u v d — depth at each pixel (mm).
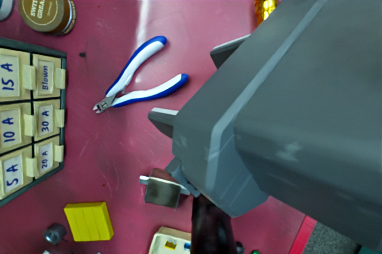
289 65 57
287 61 59
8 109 181
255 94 56
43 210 312
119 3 227
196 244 174
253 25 225
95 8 230
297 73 53
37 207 311
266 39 72
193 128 59
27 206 312
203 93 69
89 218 295
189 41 233
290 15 76
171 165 69
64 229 316
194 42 233
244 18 224
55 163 266
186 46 235
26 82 191
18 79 185
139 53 222
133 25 232
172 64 242
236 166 60
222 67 75
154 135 267
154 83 249
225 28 228
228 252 161
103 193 297
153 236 313
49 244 330
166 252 316
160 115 108
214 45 233
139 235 314
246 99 55
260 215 291
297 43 63
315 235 1286
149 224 307
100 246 325
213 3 221
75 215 295
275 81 55
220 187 57
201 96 68
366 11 55
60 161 264
